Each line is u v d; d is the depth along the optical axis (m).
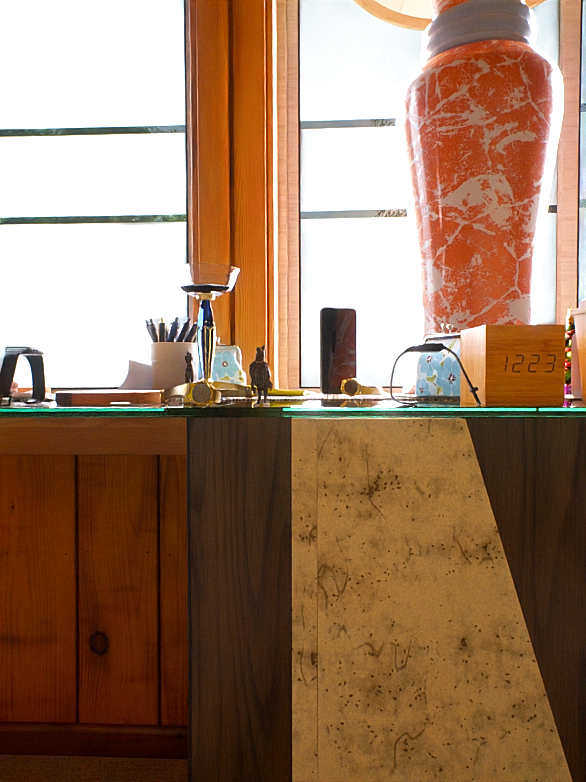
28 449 1.269
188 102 1.383
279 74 1.324
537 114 0.929
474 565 0.697
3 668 1.295
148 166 1.396
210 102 1.227
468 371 0.795
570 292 1.301
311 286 1.377
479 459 0.881
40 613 1.288
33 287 1.420
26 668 1.292
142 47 1.392
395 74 1.356
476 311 0.956
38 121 1.411
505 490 0.880
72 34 1.402
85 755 1.271
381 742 0.702
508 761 0.693
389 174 1.361
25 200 1.417
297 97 1.367
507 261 0.950
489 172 0.930
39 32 1.407
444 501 0.699
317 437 0.710
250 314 1.230
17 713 1.295
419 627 0.700
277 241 1.306
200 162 1.234
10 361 0.753
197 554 0.912
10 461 1.285
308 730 0.708
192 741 0.918
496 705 0.694
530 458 0.877
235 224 1.230
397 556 0.702
